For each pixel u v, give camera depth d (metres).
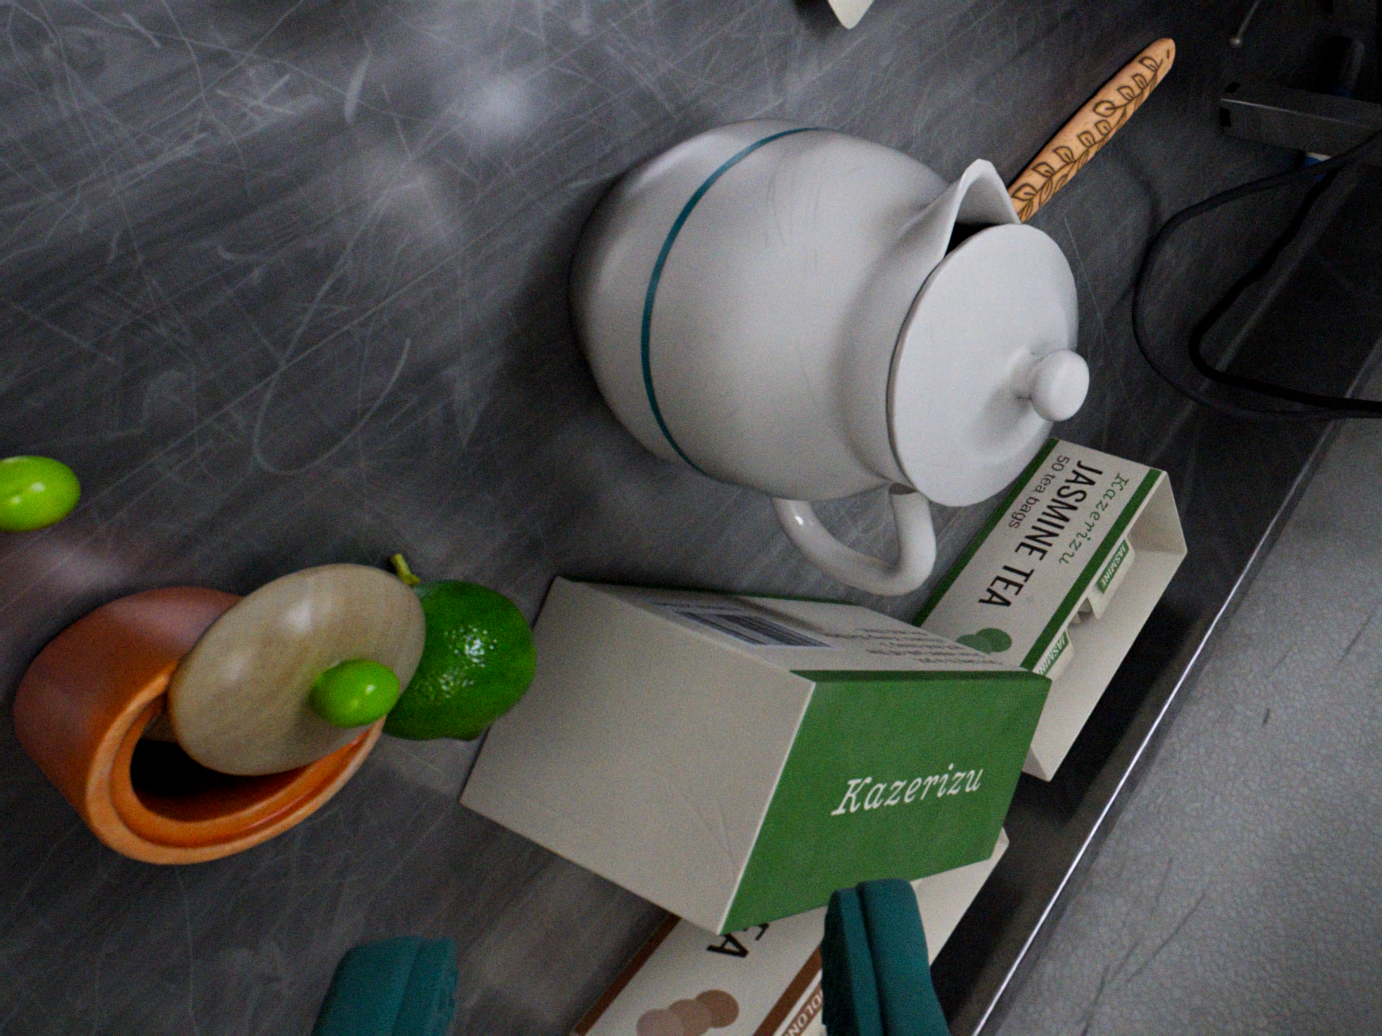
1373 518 0.778
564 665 0.370
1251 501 0.748
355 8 0.290
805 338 0.330
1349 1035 0.549
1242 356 0.850
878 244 0.340
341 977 0.137
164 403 0.273
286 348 0.294
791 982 0.442
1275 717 0.672
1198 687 0.688
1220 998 0.562
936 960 0.547
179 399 0.276
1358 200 0.990
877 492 0.521
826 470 0.353
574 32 0.343
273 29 0.275
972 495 0.367
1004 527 0.603
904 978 0.154
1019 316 0.357
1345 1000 0.560
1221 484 0.759
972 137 0.523
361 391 0.312
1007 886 0.571
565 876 0.413
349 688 0.260
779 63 0.415
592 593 0.374
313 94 0.286
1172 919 0.590
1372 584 0.739
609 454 0.388
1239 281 0.833
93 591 0.269
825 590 0.505
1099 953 0.579
